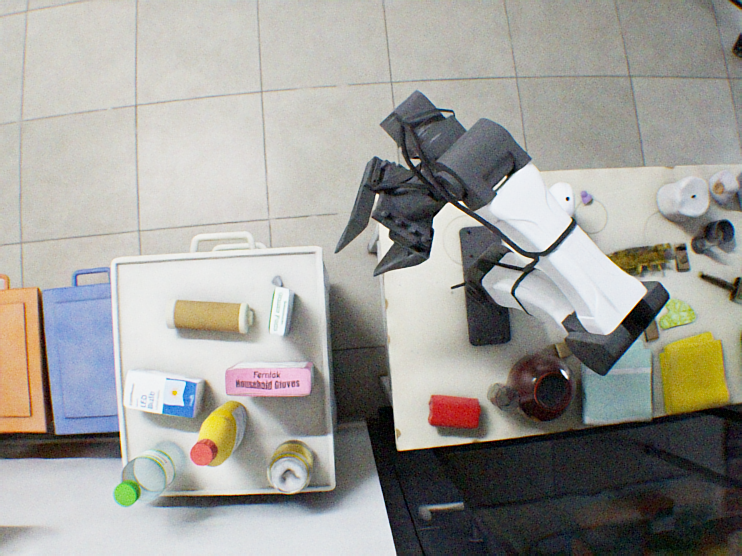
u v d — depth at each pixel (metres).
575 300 0.606
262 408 0.981
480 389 1.012
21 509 0.989
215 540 0.837
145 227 1.781
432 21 1.853
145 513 0.973
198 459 0.753
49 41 1.803
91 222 1.775
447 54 1.848
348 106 1.826
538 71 1.857
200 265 0.991
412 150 0.650
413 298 1.017
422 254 0.735
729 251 1.045
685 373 1.008
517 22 1.864
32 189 1.774
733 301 1.040
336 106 1.824
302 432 0.981
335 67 1.832
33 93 1.791
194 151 1.800
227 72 1.818
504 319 1.010
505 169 0.584
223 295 0.989
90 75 1.801
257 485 0.973
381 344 1.788
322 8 1.842
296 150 1.812
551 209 0.579
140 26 1.817
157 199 1.787
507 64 1.854
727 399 0.998
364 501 0.987
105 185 1.783
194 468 0.971
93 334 1.276
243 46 1.825
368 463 1.244
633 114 1.862
